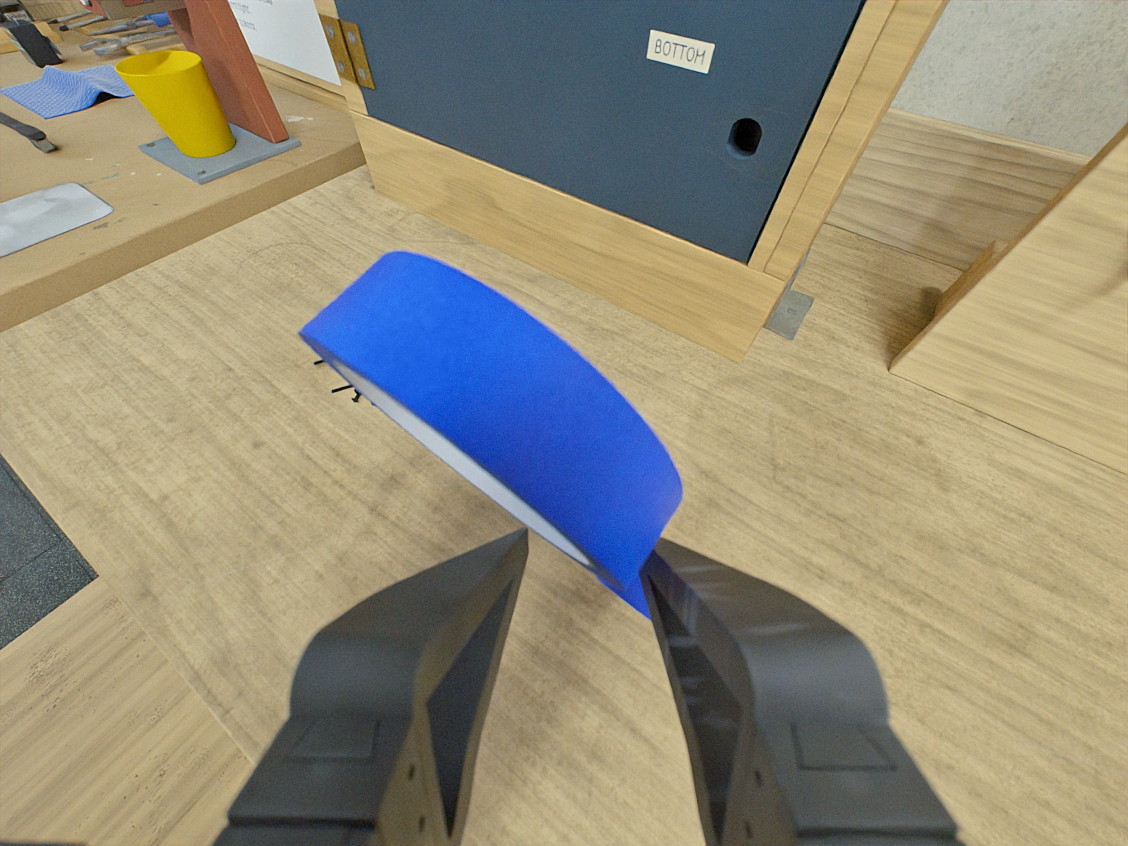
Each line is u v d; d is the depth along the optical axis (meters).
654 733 0.186
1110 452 0.269
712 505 0.250
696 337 0.323
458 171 0.349
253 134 0.491
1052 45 0.297
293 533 0.231
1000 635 0.214
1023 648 0.211
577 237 0.324
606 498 0.072
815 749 0.057
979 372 0.281
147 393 0.281
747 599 0.080
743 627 0.069
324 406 0.280
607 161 0.269
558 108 0.264
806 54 0.183
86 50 0.613
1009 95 0.323
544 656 0.202
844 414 0.293
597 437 0.070
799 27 0.179
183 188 0.429
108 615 0.356
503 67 0.267
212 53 0.429
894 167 0.375
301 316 0.328
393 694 0.062
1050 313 0.240
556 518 0.067
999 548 0.241
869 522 0.247
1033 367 0.262
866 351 0.330
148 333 0.312
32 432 0.261
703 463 0.266
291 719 0.062
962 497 0.259
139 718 0.317
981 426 0.291
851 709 0.060
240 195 0.432
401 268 0.077
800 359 0.322
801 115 0.198
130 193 0.420
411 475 0.254
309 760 0.057
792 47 0.185
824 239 0.419
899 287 0.379
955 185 0.360
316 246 0.381
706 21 0.195
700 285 0.290
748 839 0.064
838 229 0.431
